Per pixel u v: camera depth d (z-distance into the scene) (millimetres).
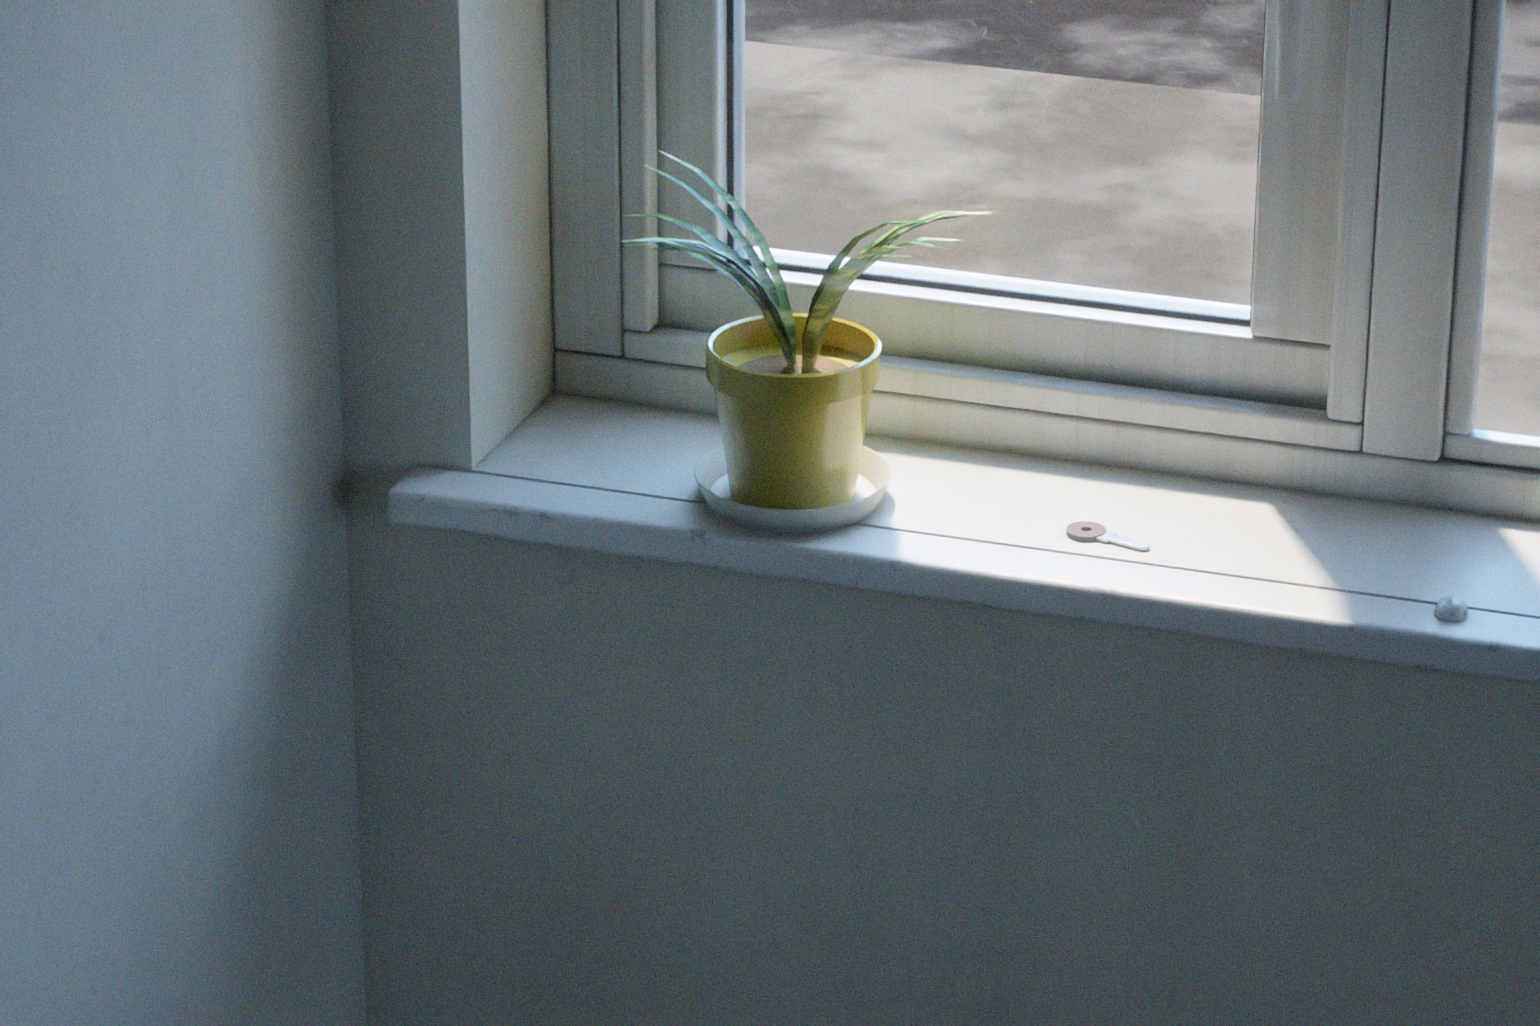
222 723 2717
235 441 2679
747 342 2782
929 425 2866
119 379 2515
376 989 3003
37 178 2385
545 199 2879
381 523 2855
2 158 2344
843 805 2834
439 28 2701
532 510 2761
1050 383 2832
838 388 2701
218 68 2585
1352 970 2770
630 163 2856
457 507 2774
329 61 2733
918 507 2771
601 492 2785
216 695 2703
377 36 2716
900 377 2858
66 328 2442
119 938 2616
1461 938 2738
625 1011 2949
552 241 2896
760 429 2715
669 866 2893
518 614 2851
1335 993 2780
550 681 2864
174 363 2582
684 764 2858
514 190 2824
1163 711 2738
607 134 2852
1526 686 2657
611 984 2944
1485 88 2672
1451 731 2684
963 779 2800
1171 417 2812
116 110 2465
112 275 2488
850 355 2777
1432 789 2703
